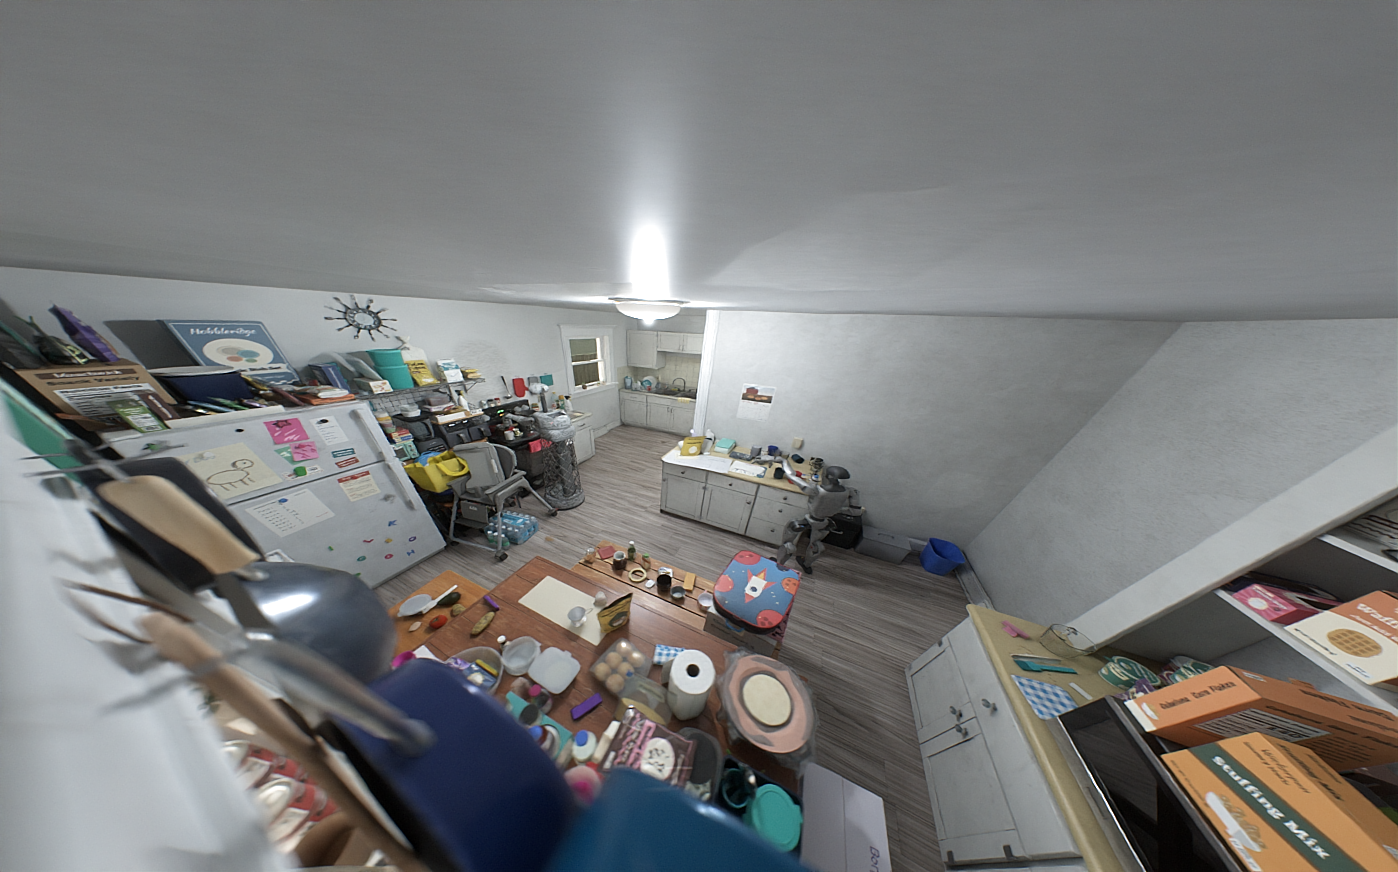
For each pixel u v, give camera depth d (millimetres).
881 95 131
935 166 185
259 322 1643
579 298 1428
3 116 173
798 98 134
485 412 3102
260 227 410
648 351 4876
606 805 159
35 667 54
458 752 213
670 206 261
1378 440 700
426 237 408
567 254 466
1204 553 909
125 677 178
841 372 2262
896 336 2016
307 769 274
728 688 964
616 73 124
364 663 363
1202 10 93
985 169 187
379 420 2215
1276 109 131
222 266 863
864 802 1091
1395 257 315
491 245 432
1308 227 249
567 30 106
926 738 1328
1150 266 390
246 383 1599
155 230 457
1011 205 235
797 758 821
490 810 197
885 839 1015
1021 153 169
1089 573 1525
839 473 1817
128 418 1158
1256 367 1196
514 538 2571
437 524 2440
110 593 181
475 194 251
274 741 259
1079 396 1785
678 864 124
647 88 131
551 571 1530
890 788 1294
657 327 4958
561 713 984
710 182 215
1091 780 772
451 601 1479
